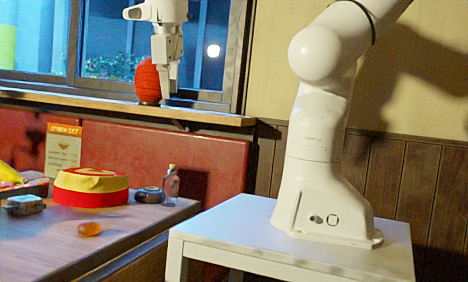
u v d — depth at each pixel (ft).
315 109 2.720
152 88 4.771
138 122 5.346
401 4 2.513
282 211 2.761
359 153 4.659
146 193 3.480
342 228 2.636
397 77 4.489
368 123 4.609
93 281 2.222
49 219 2.830
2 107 5.856
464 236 4.412
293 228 2.684
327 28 2.412
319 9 4.670
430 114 4.422
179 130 5.189
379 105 4.562
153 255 2.808
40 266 2.112
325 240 2.583
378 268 2.245
